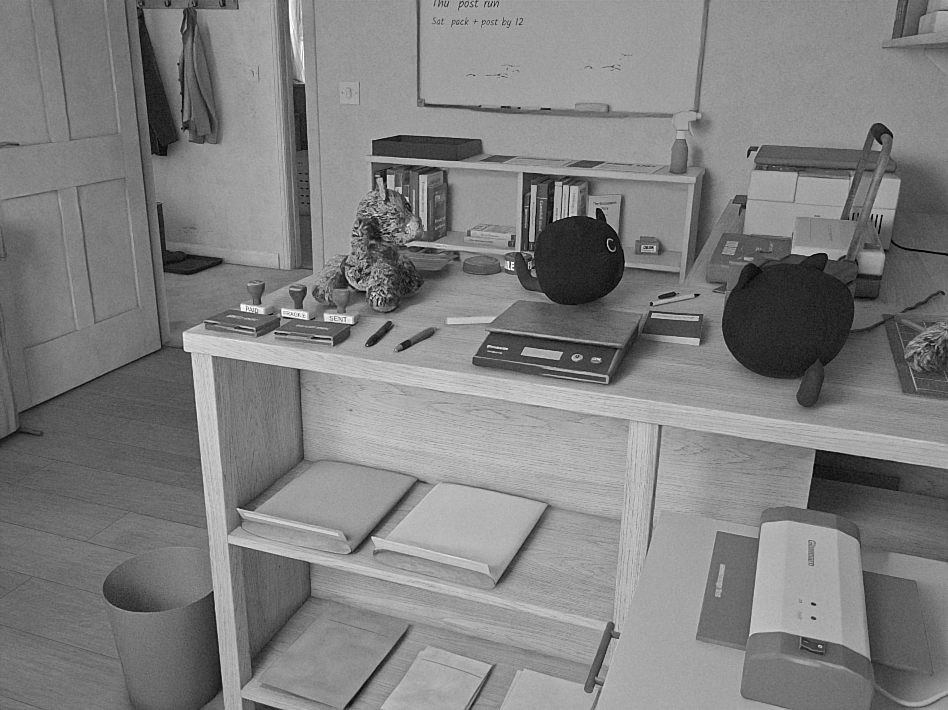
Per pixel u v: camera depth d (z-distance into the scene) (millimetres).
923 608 1074
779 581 1006
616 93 3054
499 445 1776
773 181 2265
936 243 2370
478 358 1373
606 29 3001
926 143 2786
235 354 1503
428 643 1924
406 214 1711
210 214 5726
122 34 3639
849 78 2804
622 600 1398
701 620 984
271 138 5399
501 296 1785
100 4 3524
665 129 3047
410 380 1398
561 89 3115
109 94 3633
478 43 3166
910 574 1143
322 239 3641
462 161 3057
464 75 3220
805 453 1564
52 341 3501
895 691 933
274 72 5238
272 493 1810
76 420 3352
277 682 1768
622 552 1371
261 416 1775
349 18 3317
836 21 2768
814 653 883
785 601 967
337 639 1894
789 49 2838
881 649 942
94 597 2292
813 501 1821
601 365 1331
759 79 2895
